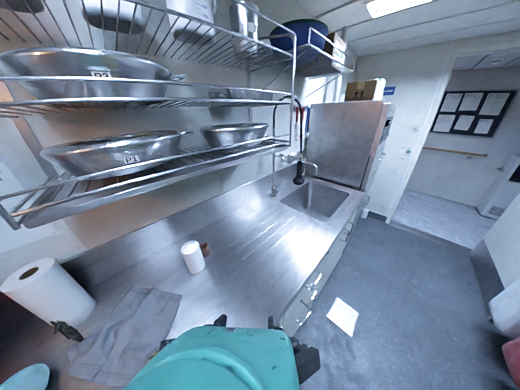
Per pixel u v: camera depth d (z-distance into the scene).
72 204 0.313
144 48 0.464
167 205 0.682
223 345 0.092
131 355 0.360
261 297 0.510
